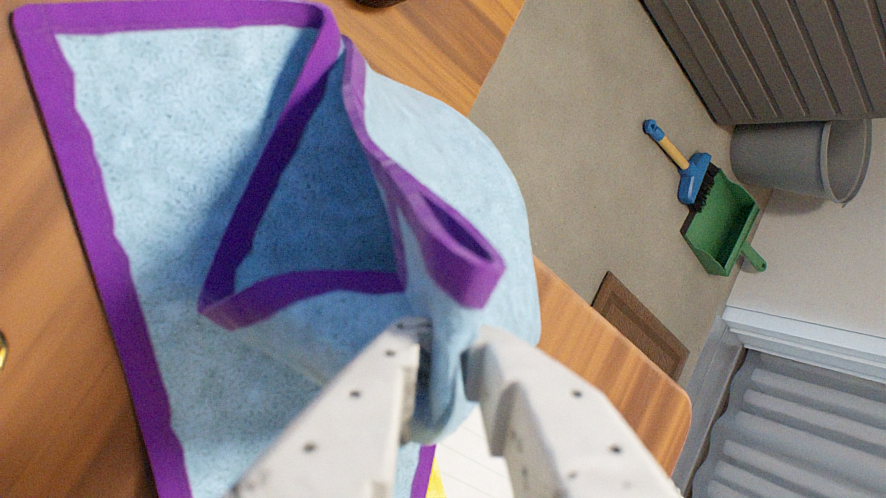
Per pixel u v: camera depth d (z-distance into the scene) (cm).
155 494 14.4
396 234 10.3
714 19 124.5
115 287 13.1
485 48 51.7
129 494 14.0
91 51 12.4
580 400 7.4
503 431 8.1
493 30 52.0
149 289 13.6
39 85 11.9
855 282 150.9
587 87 124.8
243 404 14.7
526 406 7.2
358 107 12.7
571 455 6.4
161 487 13.7
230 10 13.9
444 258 7.8
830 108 130.3
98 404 13.4
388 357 7.9
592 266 132.6
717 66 136.0
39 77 11.9
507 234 17.9
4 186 11.9
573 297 23.0
